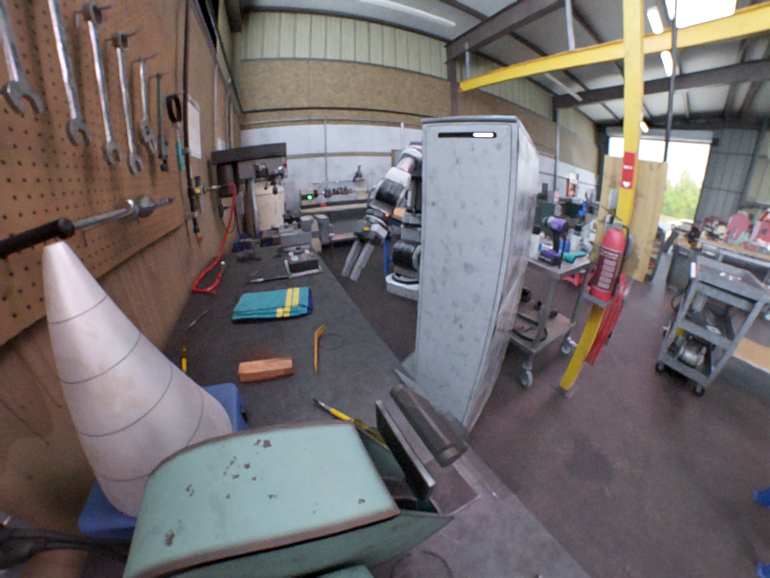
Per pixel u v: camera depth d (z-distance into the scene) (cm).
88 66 21.7
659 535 43.0
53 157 18.9
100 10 17.6
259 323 71.7
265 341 63.6
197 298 86.2
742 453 51.9
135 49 34.6
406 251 97.3
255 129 354.0
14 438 10.3
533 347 141.5
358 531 7.2
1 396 10.4
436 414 11.5
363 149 448.7
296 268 105.1
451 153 58.0
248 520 6.1
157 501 6.4
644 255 89.5
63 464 14.8
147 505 6.5
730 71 179.7
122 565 11.9
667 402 101.7
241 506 6.5
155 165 59.1
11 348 12.8
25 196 14.9
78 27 17.0
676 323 113.4
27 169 14.8
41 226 13.9
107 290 36.1
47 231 14.3
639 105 66.7
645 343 164.8
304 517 6.7
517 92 563.0
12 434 10.3
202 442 9.2
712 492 45.9
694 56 211.5
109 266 35.5
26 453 11.0
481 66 489.5
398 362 57.1
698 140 423.4
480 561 18.0
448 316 75.0
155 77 46.0
